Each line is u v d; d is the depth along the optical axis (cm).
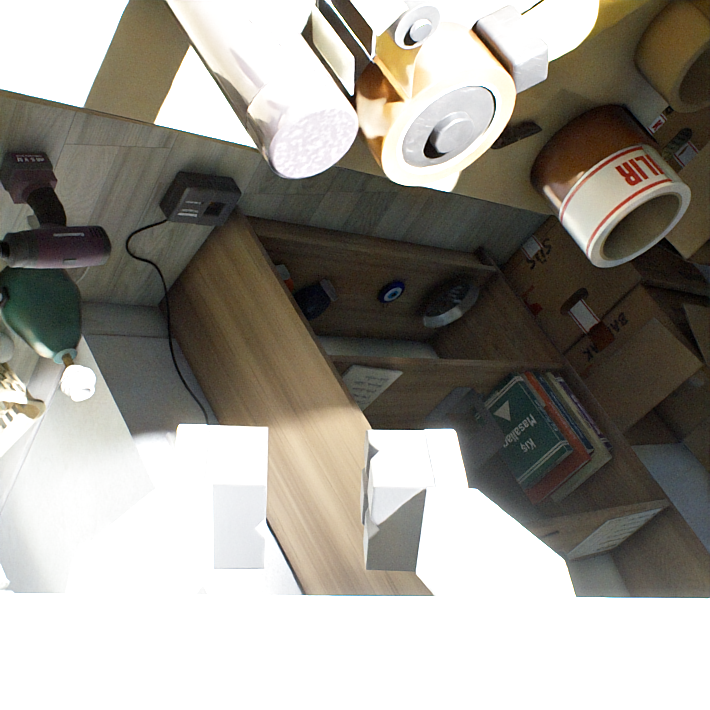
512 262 266.4
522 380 224.3
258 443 16.9
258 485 16.1
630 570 227.1
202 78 65.8
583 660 12.3
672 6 83.1
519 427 222.5
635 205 86.4
